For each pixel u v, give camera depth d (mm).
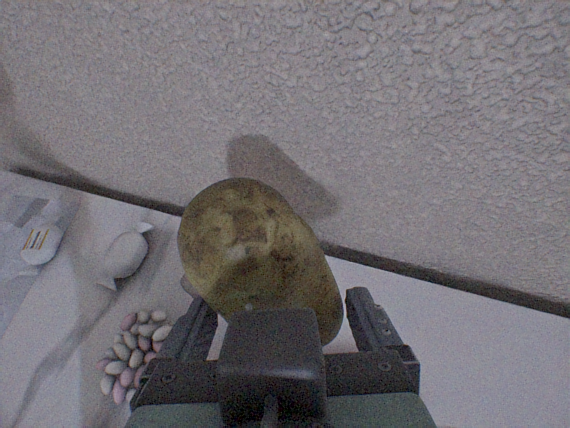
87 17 229
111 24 227
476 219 257
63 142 421
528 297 324
